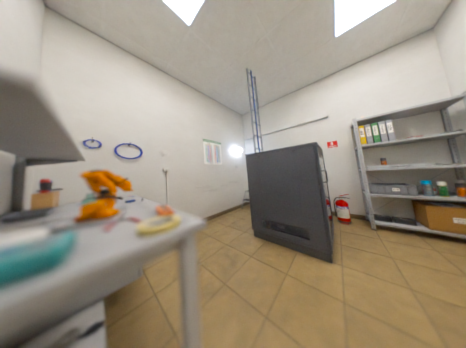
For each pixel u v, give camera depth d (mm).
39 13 957
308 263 975
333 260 992
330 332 558
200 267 996
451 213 1129
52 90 1019
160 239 291
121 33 1265
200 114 2170
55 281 183
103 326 513
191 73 1807
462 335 525
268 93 2368
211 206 2108
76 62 1139
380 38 1459
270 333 566
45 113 272
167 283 863
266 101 2631
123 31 1249
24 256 188
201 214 1942
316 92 2117
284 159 1203
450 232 1131
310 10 1166
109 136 1247
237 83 2060
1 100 223
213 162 2258
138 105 1472
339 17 1228
